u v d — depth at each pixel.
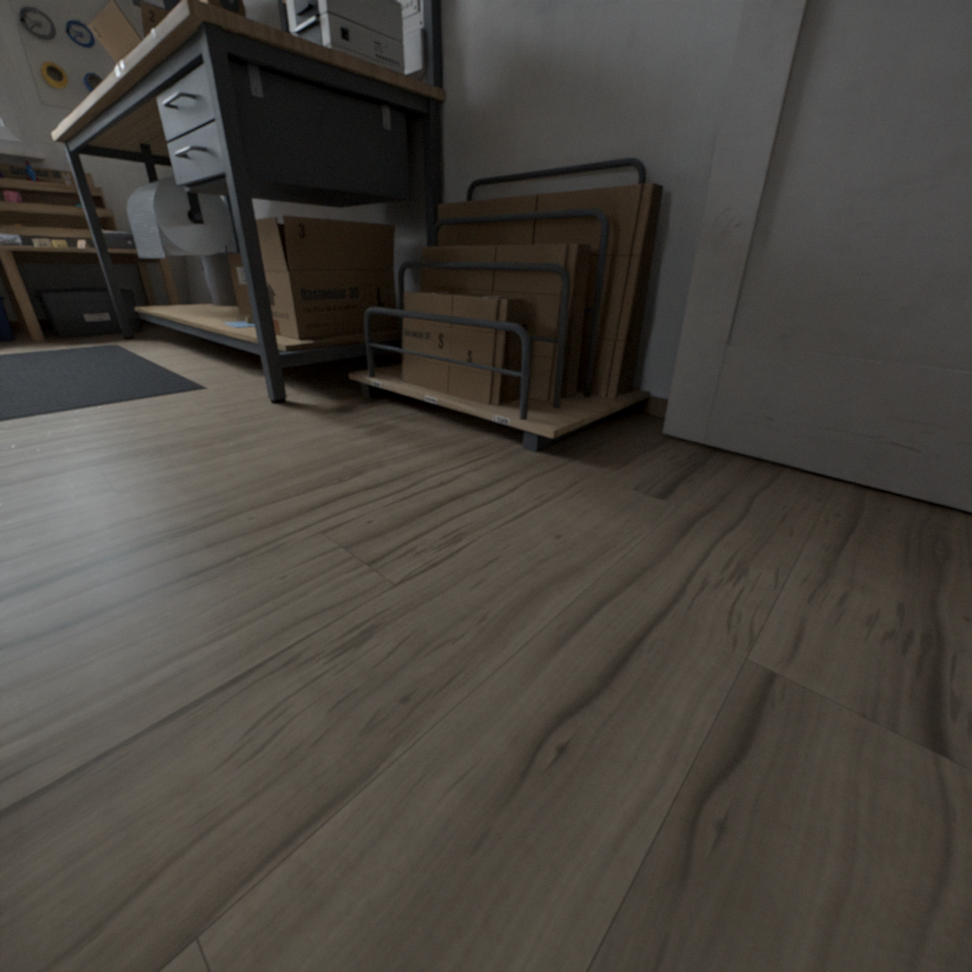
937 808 0.367
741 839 0.346
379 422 1.234
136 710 0.437
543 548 0.697
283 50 1.136
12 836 0.341
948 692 0.469
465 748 0.408
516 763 0.396
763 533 0.745
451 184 1.568
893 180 0.760
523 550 0.691
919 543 0.724
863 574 0.648
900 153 0.746
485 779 0.383
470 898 0.311
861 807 0.367
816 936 0.296
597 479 0.924
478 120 1.424
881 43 0.726
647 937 0.294
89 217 2.193
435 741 0.413
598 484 0.903
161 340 2.428
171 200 1.882
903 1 0.698
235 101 1.129
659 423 1.259
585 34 1.148
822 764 0.399
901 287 0.791
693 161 1.076
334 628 0.539
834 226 0.828
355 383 1.627
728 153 0.895
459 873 0.324
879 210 0.782
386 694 0.457
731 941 0.293
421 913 0.304
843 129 0.784
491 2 1.284
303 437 1.121
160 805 0.362
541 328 1.159
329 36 1.199
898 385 0.821
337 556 0.670
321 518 0.769
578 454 1.045
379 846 0.338
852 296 0.839
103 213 2.633
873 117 0.755
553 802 0.368
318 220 1.396
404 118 1.460
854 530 0.757
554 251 1.087
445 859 0.331
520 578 0.629
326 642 0.519
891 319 0.812
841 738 0.421
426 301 1.225
